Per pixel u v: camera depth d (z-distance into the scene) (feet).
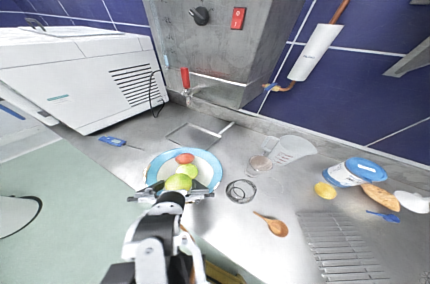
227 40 0.926
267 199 1.421
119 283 0.495
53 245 3.065
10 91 1.461
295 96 1.617
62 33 1.452
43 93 1.366
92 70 1.557
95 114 1.859
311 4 1.033
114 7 1.932
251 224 1.242
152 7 1.010
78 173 4.422
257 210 1.335
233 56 0.988
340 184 1.498
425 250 1.156
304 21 1.118
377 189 1.424
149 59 1.986
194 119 2.444
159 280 0.431
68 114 1.626
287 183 1.571
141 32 2.030
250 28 0.812
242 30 0.839
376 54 1.061
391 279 1.014
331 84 1.352
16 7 3.263
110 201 3.823
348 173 1.364
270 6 0.703
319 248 1.089
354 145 1.716
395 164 1.529
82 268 2.816
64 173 4.400
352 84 1.271
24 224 3.266
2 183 4.063
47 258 2.903
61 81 1.415
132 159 1.724
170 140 1.966
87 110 1.756
